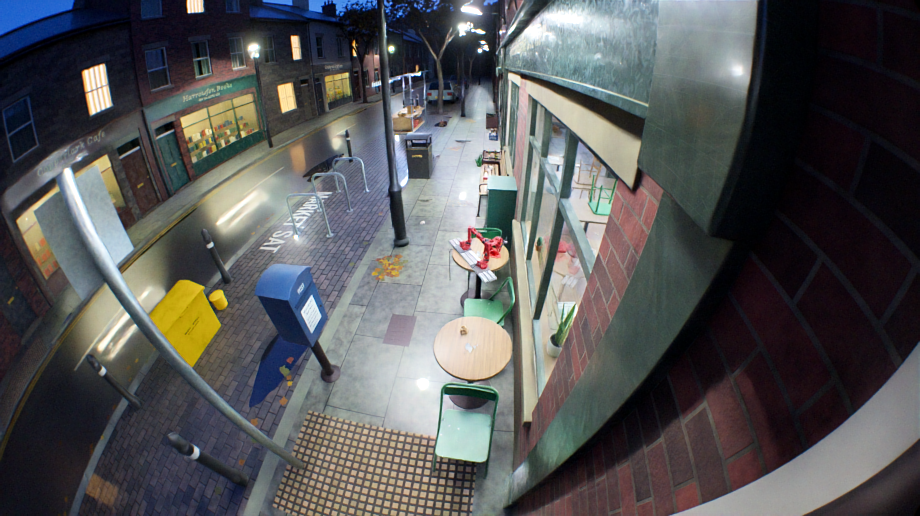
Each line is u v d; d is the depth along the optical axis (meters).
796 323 0.185
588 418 0.716
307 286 2.075
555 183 1.816
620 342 0.611
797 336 0.180
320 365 2.575
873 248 0.077
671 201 0.438
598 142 0.891
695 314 0.361
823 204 0.147
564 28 0.986
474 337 2.253
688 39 0.243
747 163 0.206
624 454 0.545
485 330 2.307
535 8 1.461
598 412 0.660
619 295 0.741
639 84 0.481
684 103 0.290
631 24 0.454
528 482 1.237
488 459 1.907
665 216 0.460
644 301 0.525
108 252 0.644
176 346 2.337
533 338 2.174
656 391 0.488
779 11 0.095
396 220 4.273
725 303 0.331
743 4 0.126
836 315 0.124
